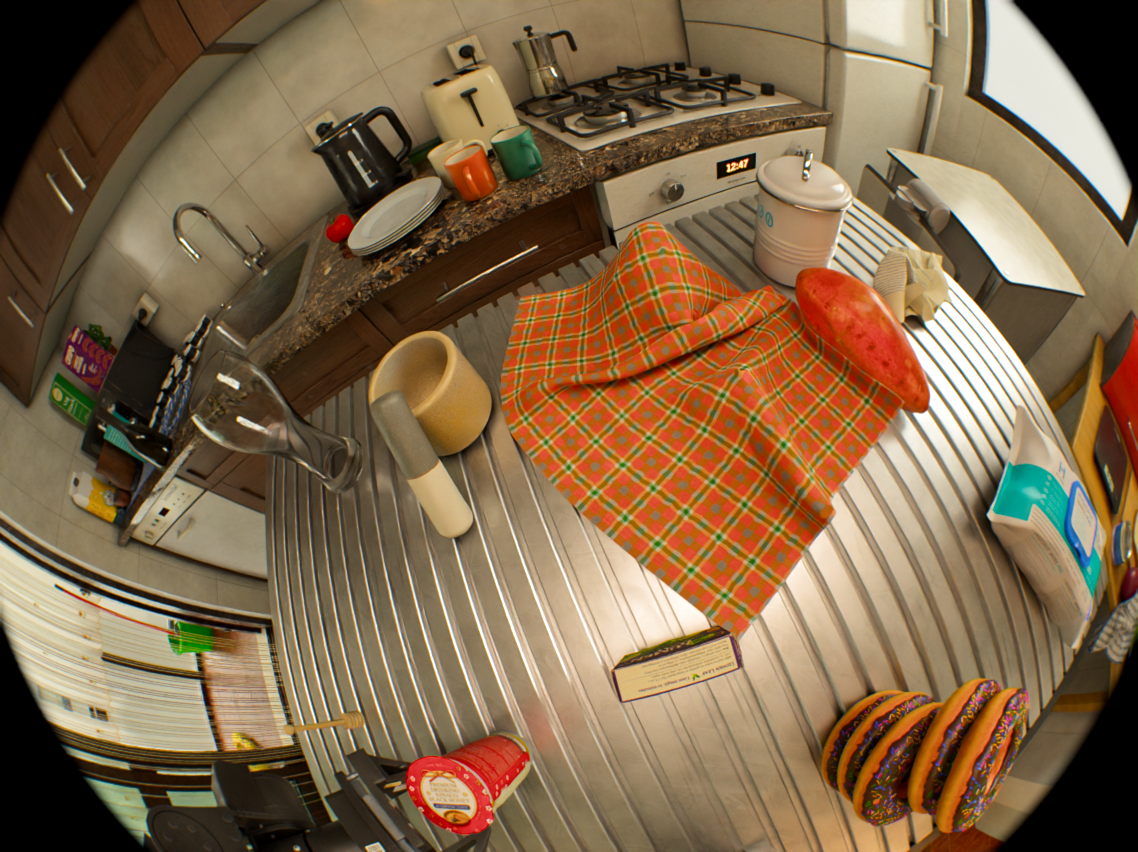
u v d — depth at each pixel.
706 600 0.278
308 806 0.661
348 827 0.100
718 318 0.349
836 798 0.151
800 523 0.281
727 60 0.670
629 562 0.312
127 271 0.505
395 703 0.288
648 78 0.707
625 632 0.284
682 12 0.649
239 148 0.534
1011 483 0.182
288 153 0.637
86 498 0.411
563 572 0.322
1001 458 0.226
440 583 0.349
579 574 0.317
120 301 0.539
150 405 0.644
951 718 0.083
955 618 0.186
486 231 0.582
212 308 0.825
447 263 0.608
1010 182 0.349
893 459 0.279
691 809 0.186
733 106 0.550
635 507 0.332
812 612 0.247
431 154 0.563
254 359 0.552
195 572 0.887
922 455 0.269
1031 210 0.321
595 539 0.340
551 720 0.260
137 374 0.603
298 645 0.343
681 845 0.165
